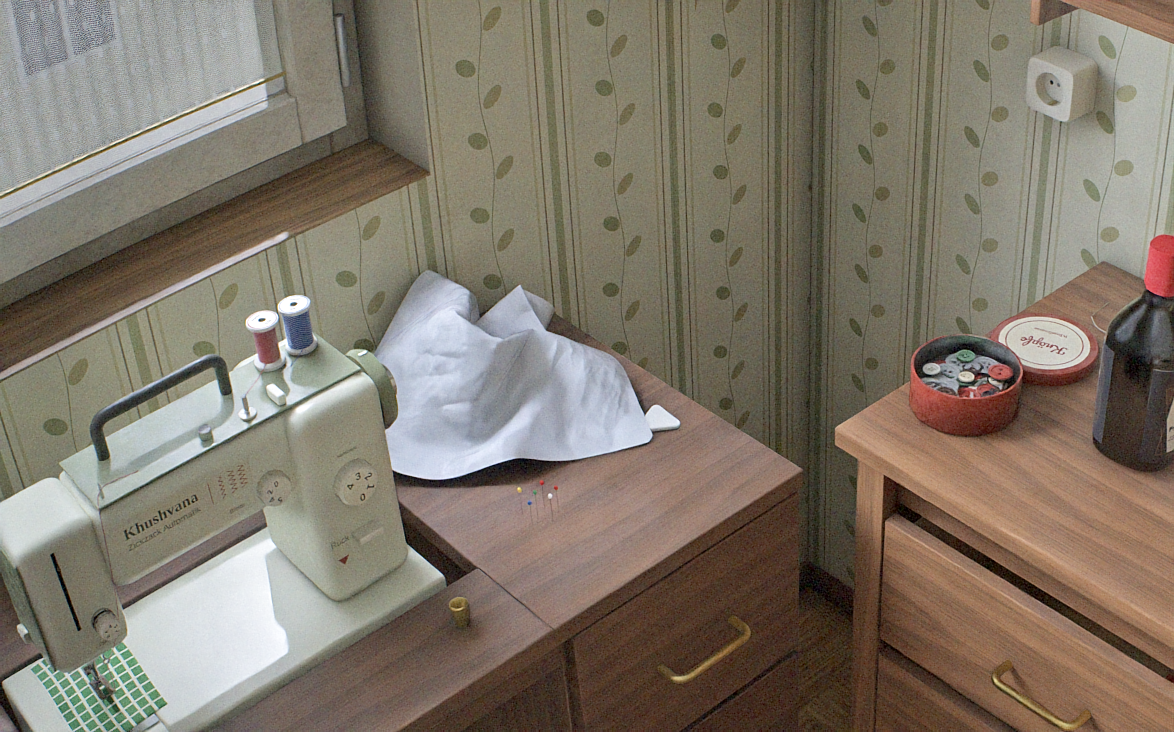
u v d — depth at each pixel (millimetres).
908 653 1690
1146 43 1688
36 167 1422
